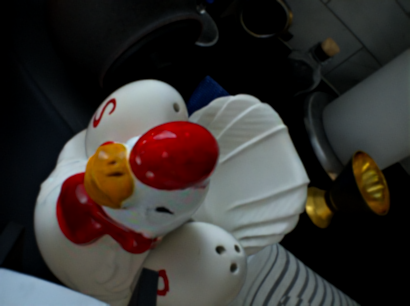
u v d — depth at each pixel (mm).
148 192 105
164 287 137
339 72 444
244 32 384
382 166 352
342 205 286
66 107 216
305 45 432
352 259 325
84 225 120
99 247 131
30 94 204
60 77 223
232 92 324
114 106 155
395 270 372
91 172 102
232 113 176
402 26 360
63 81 223
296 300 239
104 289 147
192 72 303
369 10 364
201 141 102
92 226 119
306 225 304
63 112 213
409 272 395
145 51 197
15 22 217
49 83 216
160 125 103
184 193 108
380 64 413
